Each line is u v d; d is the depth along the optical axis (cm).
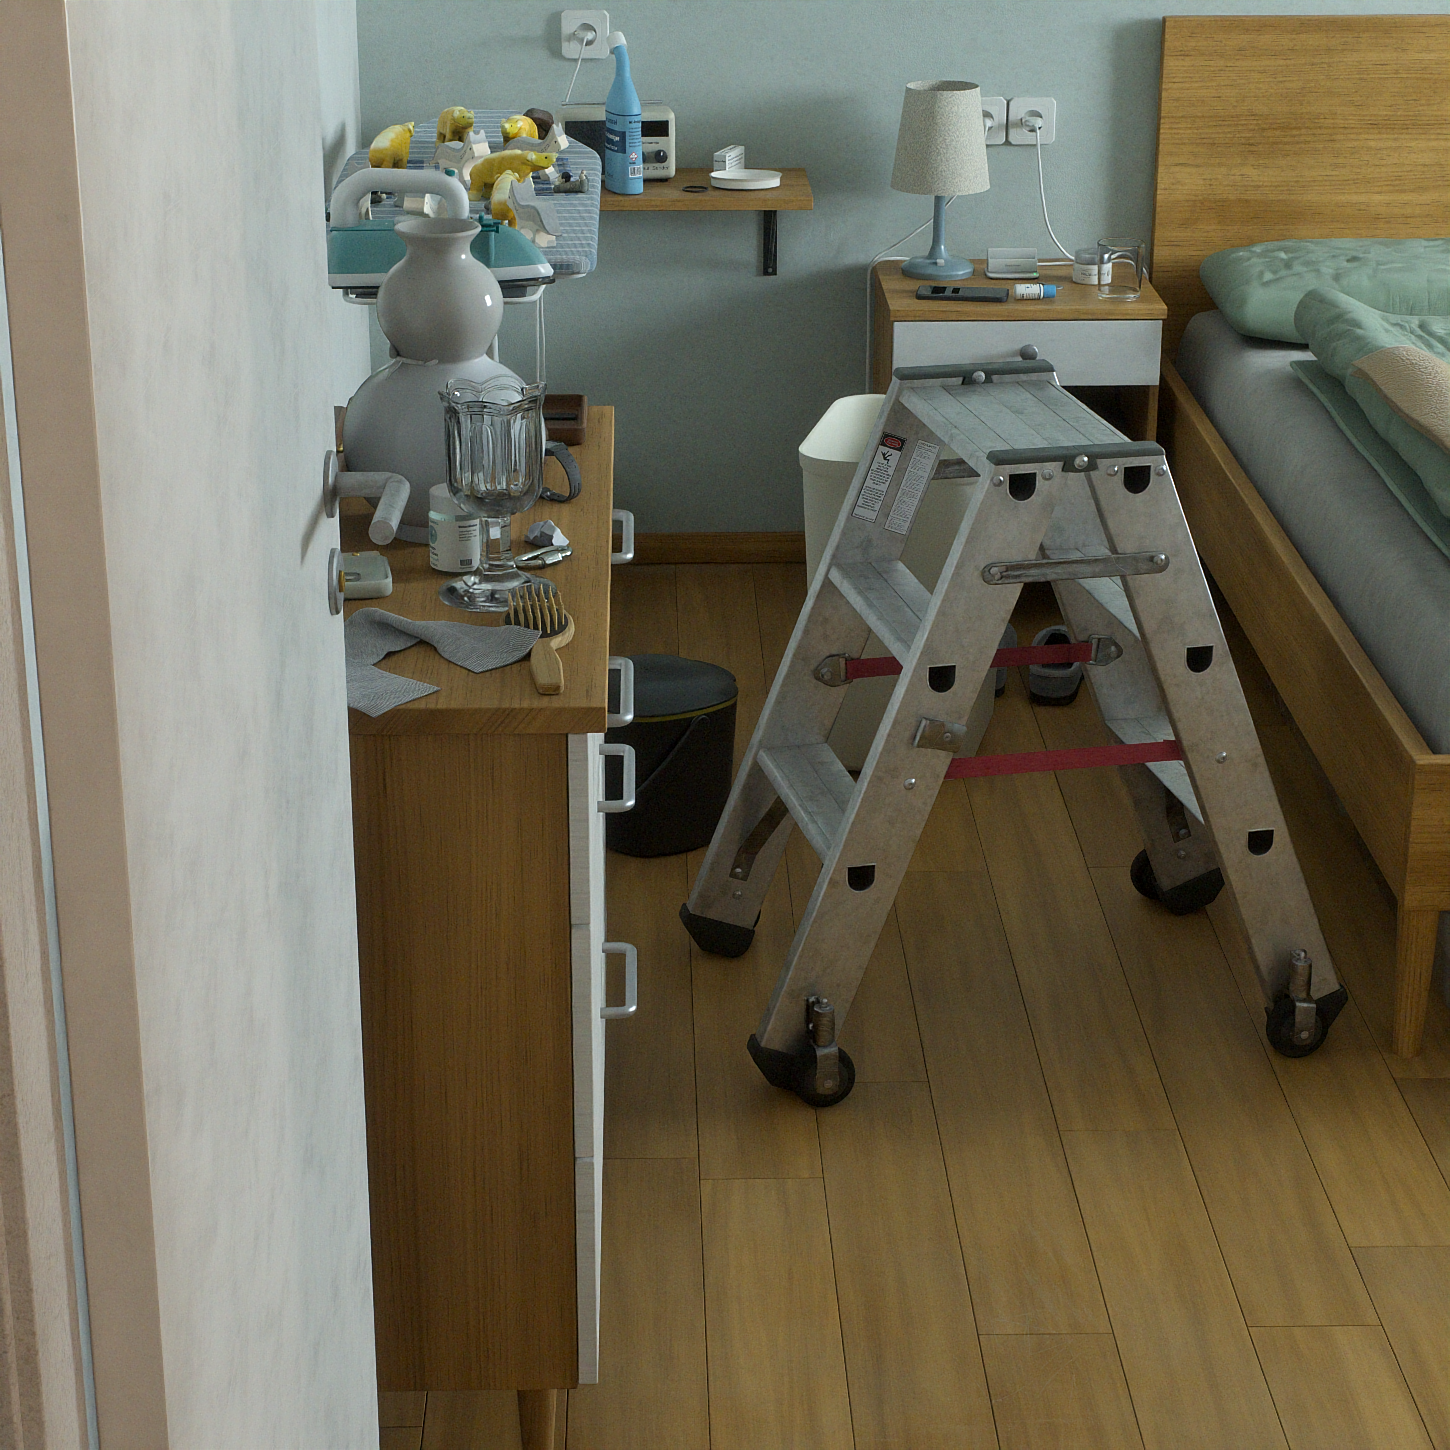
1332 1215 341.2
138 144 162.3
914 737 354.5
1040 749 475.0
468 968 271.6
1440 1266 331.1
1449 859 364.4
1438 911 370.5
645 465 557.4
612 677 434.4
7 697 151.6
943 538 446.1
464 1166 278.4
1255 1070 374.0
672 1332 318.5
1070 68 534.5
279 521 211.6
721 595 545.6
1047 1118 362.4
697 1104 365.6
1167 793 405.4
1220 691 361.9
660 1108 364.6
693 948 406.6
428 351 299.5
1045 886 425.8
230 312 191.3
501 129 448.1
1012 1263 331.5
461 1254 281.6
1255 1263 331.6
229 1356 192.6
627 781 315.6
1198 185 537.6
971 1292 325.9
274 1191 210.7
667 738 427.7
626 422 554.5
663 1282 327.8
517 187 401.2
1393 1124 361.1
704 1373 311.3
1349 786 394.0
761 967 401.2
